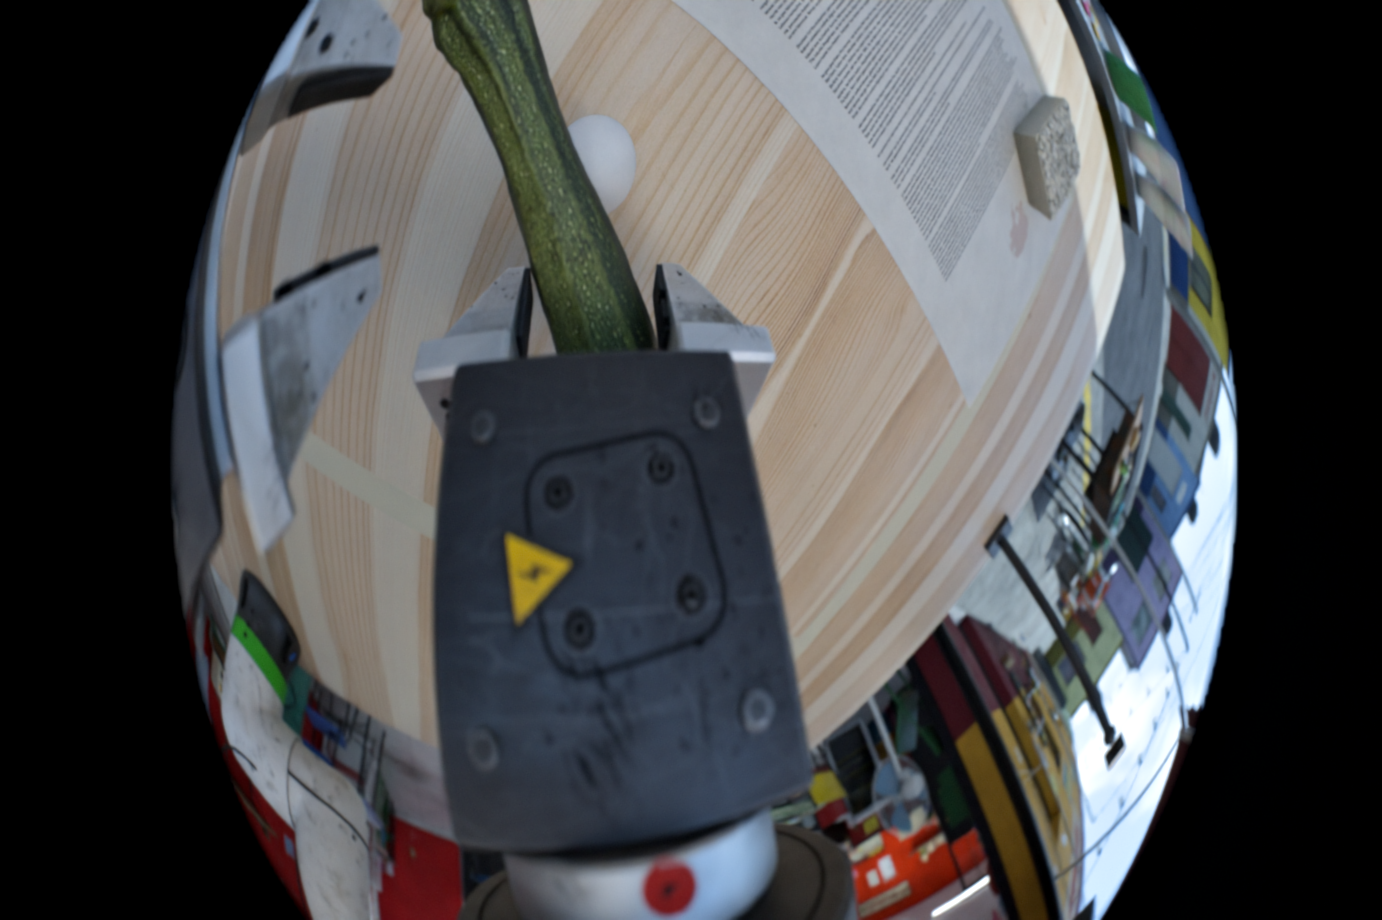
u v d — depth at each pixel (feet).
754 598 0.240
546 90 0.280
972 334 0.956
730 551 0.249
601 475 0.247
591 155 0.427
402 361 0.621
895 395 0.993
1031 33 0.422
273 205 0.270
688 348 0.347
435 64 0.369
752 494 0.269
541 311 0.677
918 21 0.486
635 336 0.423
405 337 0.602
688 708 0.204
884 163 0.670
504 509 0.221
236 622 0.423
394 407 0.657
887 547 1.336
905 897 13.361
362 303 0.164
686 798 0.183
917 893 12.907
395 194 0.462
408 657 1.035
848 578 1.356
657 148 0.588
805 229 0.722
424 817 10.226
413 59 0.339
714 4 0.461
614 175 0.461
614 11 0.435
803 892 0.175
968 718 4.685
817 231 0.728
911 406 1.029
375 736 6.277
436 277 0.575
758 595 0.241
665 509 0.249
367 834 0.678
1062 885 1.918
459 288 0.602
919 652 5.986
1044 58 0.465
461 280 0.596
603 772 0.178
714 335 0.361
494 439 0.236
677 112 0.562
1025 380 1.140
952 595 1.808
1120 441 3.548
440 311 0.608
